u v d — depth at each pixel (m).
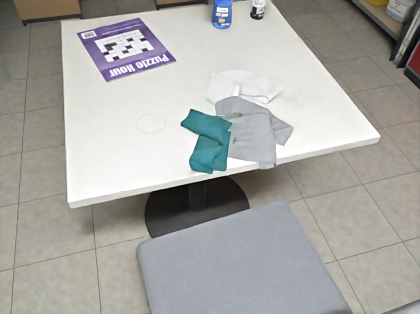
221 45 1.094
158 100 0.921
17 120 1.905
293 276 0.893
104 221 1.522
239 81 0.971
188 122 0.856
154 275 0.886
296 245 0.948
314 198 1.625
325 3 2.847
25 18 2.463
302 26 2.608
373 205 1.608
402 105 2.061
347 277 1.388
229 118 0.874
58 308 1.287
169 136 0.839
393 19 2.467
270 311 0.837
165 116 0.883
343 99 0.941
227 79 0.930
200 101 0.922
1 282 1.343
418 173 1.735
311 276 0.894
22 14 2.439
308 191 1.650
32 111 1.953
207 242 0.947
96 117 0.874
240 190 1.633
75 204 0.724
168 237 0.955
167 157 0.797
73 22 1.160
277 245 0.947
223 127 0.846
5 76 2.083
